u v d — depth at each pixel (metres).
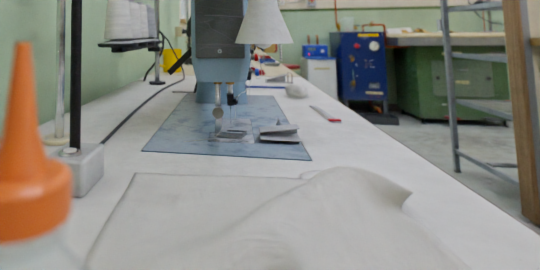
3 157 0.098
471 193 0.351
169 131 0.579
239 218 0.298
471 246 0.264
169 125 0.617
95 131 0.587
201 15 0.525
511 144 2.988
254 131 0.575
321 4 4.562
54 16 0.805
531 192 1.735
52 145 0.511
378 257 0.248
